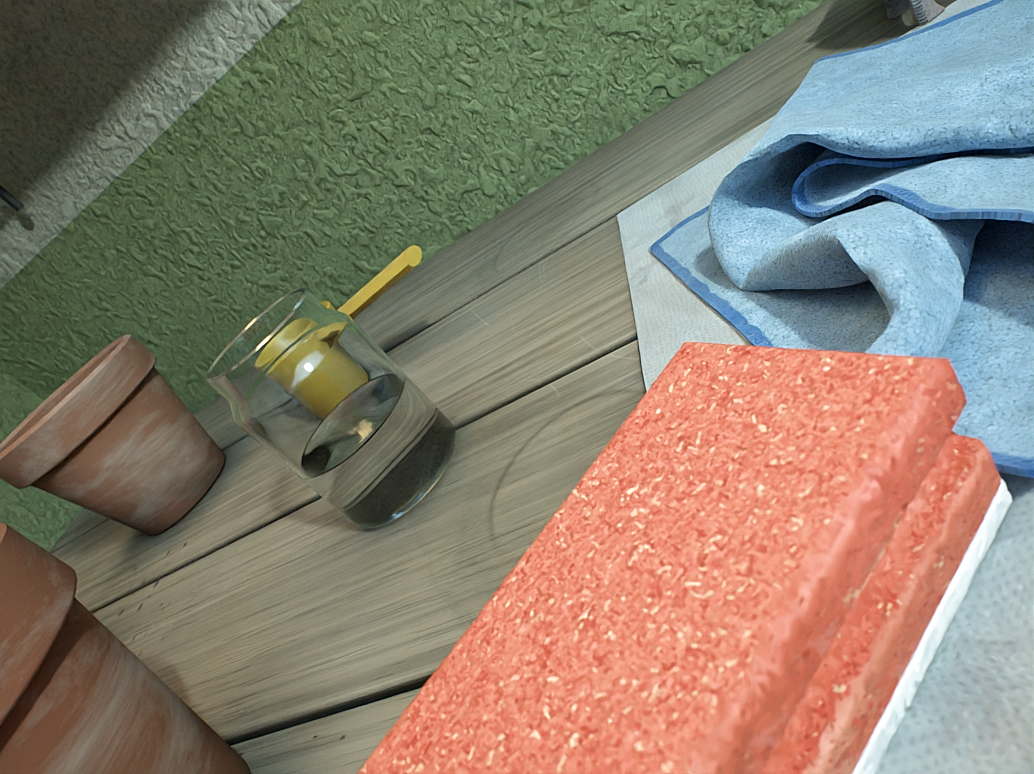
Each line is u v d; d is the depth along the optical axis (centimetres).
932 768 12.4
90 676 19.3
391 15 48.4
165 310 66.0
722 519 13.3
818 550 11.6
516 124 52.3
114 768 18.8
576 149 53.0
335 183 56.5
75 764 17.9
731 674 11.0
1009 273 18.9
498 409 32.4
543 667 13.4
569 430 27.5
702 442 15.1
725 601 12.0
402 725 14.6
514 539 24.7
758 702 10.7
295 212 58.4
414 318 49.2
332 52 50.3
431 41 49.2
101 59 52.1
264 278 62.7
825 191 25.9
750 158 25.0
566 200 47.3
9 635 17.2
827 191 25.8
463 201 56.5
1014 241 19.6
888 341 16.6
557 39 48.4
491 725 13.2
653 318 29.2
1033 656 12.7
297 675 26.9
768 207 27.1
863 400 13.2
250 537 39.5
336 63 50.7
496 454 29.6
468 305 44.5
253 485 45.2
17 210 58.5
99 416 43.7
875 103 25.5
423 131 53.2
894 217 19.5
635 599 13.2
